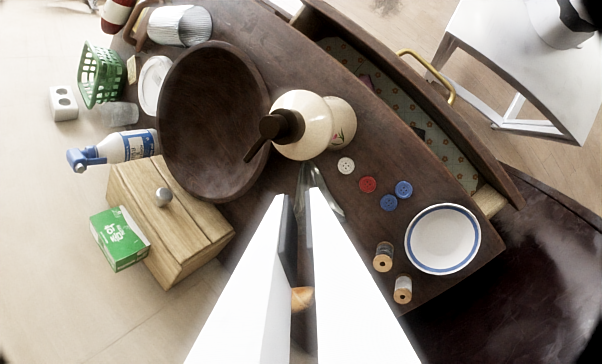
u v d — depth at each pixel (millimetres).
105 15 423
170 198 366
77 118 486
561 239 195
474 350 207
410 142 289
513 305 207
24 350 146
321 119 205
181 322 368
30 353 151
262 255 60
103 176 454
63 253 295
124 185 357
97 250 349
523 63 307
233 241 470
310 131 205
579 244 157
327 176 351
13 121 325
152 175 404
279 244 65
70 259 300
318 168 354
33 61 447
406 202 308
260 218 424
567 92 266
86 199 392
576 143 282
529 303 184
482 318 240
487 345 195
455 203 277
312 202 80
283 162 378
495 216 394
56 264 274
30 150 338
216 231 417
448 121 278
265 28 337
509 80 353
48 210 314
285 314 56
